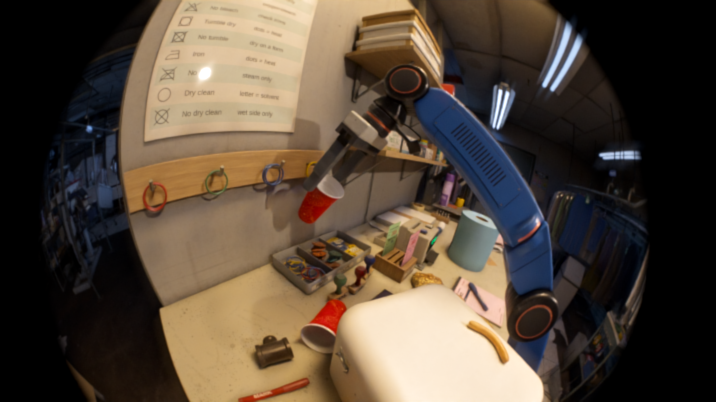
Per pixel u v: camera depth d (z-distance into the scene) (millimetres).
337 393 259
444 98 236
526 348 214
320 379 282
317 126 522
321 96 481
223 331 327
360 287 513
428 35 384
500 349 167
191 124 261
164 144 235
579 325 950
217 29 174
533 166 2715
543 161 2483
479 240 614
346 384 217
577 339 596
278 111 404
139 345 661
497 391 117
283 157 461
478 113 3229
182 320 310
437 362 173
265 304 427
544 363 779
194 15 106
